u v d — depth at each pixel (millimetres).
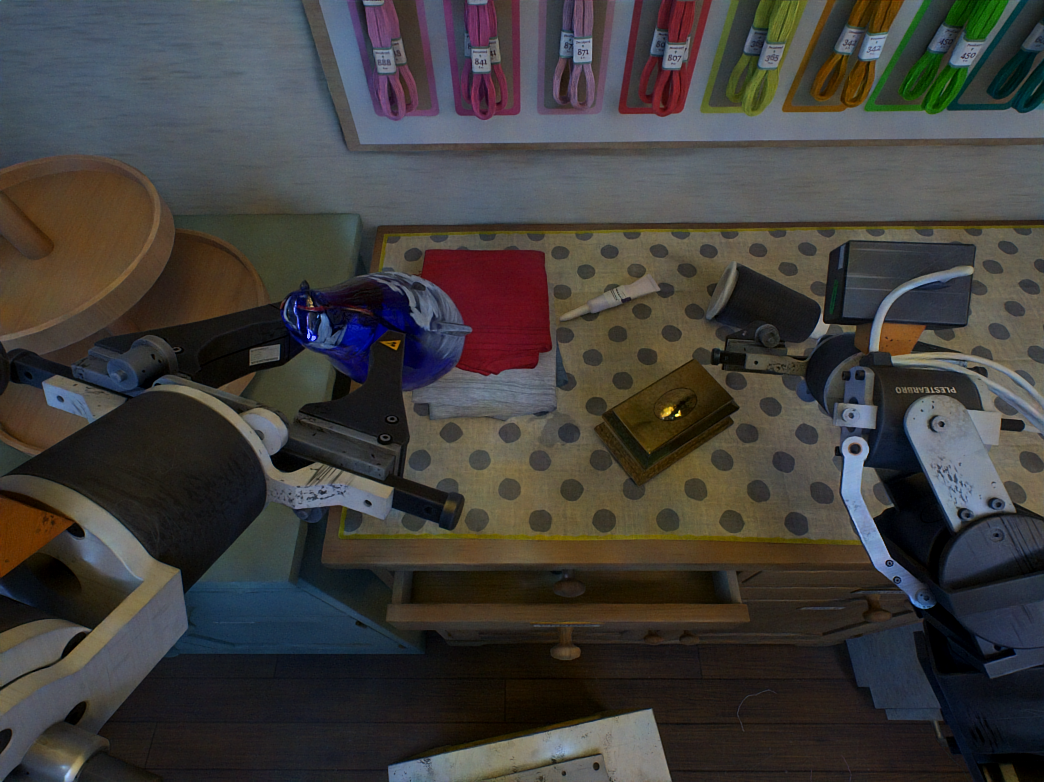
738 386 596
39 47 534
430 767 760
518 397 582
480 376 587
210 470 168
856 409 299
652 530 523
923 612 338
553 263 684
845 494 297
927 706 1002
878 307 328
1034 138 592
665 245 696
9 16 511
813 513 529
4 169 491
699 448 563
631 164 647
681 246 695
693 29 498
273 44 531
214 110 590
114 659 132
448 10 485
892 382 296
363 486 195
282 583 489
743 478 547
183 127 607
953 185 671
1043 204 696
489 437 572
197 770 1157
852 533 520
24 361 214
